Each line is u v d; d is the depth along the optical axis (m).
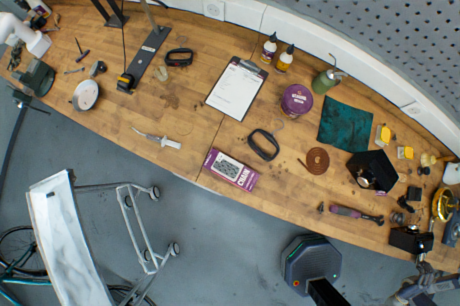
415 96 0.449
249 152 0.613
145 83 0.643
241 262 1.404
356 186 0.599
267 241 1.428
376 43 0.402
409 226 0.504
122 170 1.493
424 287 0.316
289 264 1.181
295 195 0.596
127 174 1.489
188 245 1.420
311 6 0.409
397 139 0.623
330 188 0.598
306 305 1.342
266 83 0.644
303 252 1.181
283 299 1.355
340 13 0.382
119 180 1.482
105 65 0.655
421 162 0.606
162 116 0.627
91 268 0.545
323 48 0.502
